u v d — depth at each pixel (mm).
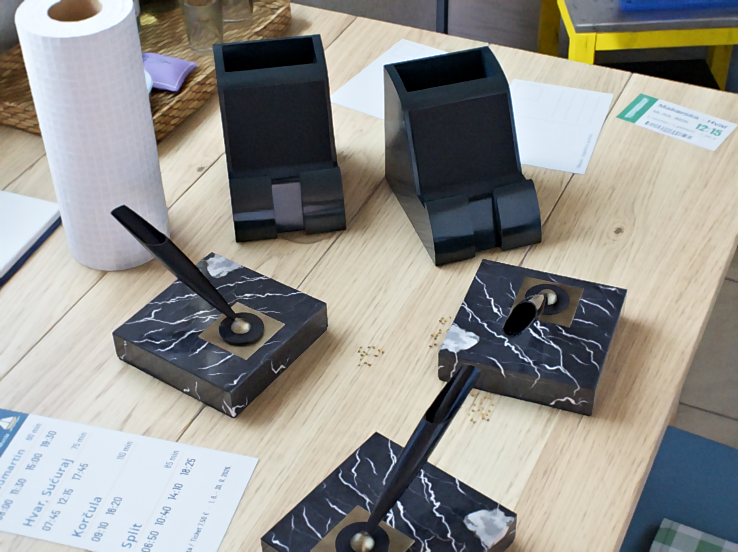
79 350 974
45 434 904
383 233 1080
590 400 894
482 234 1053
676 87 1255
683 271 1030
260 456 883
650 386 928
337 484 824
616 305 956
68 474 873
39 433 905
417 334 978
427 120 1039
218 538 826
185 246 1073
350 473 831
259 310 962
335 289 1023
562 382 893
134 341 938
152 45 1337
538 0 2440
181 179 1151
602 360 909
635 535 1179
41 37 908
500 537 793
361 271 1041
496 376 913
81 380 948
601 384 925
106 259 1040
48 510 849
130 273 1046
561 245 1061
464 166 1054
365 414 912
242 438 897
